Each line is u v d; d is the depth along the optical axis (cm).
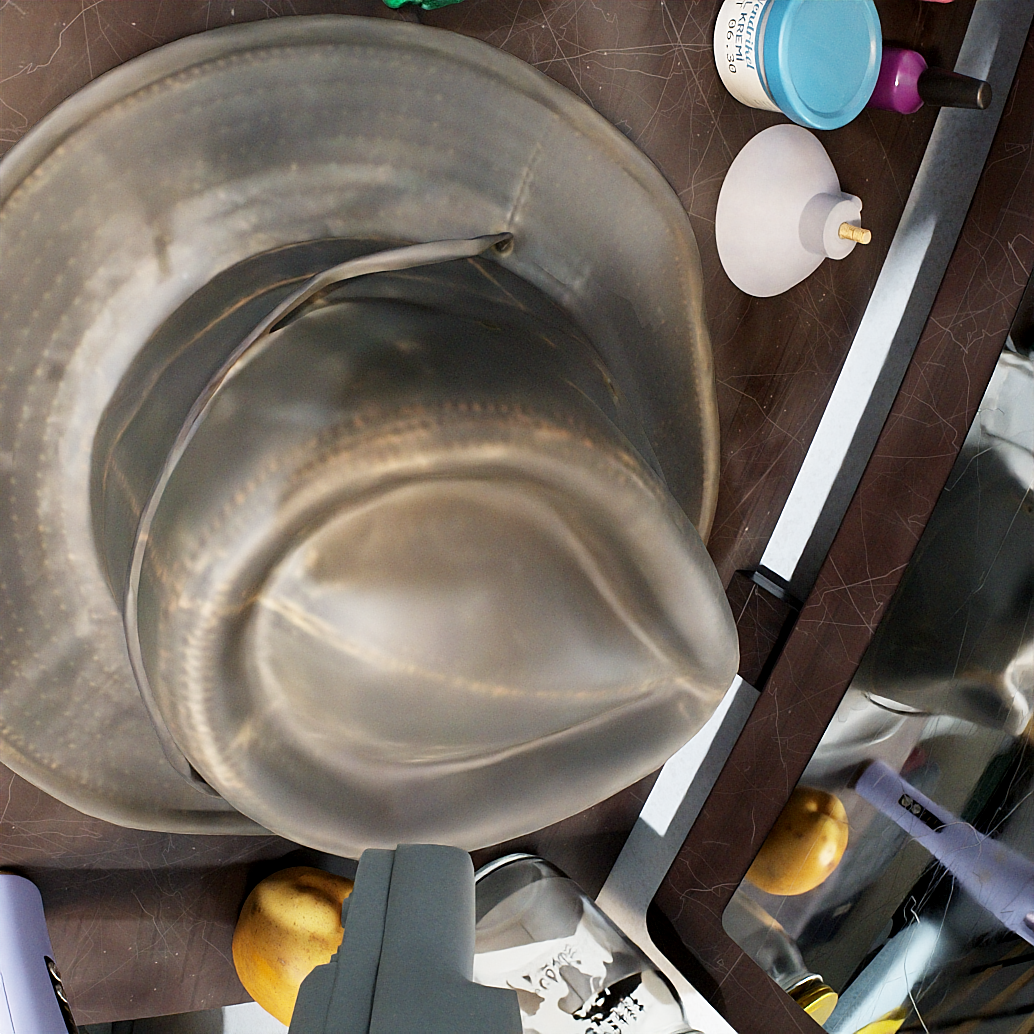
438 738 24.6
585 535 24.7
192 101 24.3
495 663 23.5
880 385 48.3
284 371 22.2
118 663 31.6
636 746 28.7
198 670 21.3
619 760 28.2
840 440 50.1
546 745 28.0
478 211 30.4
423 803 26.4
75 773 31.8
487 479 23.1
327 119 26.6
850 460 49.5
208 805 35.7
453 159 29.2
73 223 24.5
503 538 23.6
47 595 29.1
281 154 26.6
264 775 23.4
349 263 23.6
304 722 24.5
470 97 28.4
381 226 28.6
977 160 44.0
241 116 25.3
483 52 27.5
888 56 37.6
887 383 48.0
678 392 40.5
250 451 20.8
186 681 21.4
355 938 6.9
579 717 26.5
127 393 26.4
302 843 24.6
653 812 58.0
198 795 35.4
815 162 38.3
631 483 23.0
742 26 32.9
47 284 24.9
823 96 33.8
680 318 39.4
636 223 35.0
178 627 20.9
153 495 22.1
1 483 26.7
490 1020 6.0
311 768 24.9
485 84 28.4
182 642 21.1
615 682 26.8
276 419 21.1
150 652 22.0
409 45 26.3
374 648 22.4
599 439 22.7
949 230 45.3
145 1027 136.7
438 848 8.5
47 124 22.5
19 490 27.2
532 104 29.7
